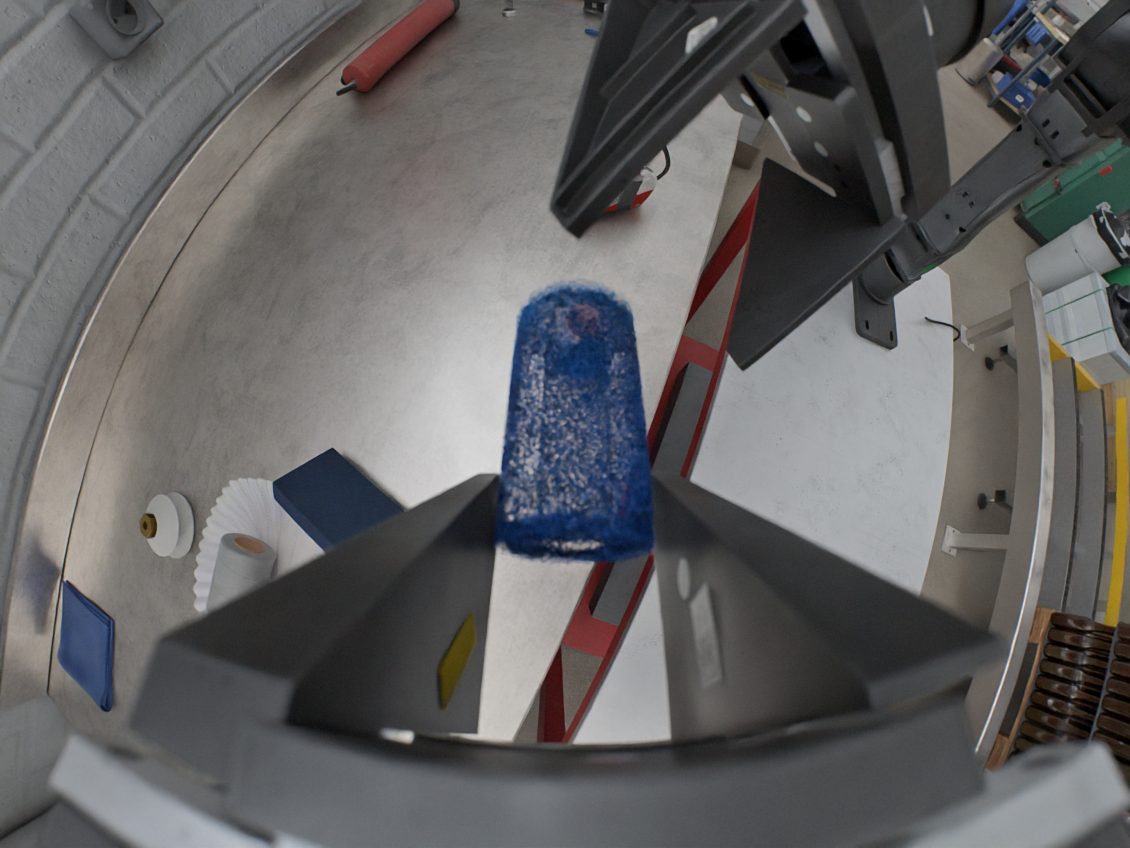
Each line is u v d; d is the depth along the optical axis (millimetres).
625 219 399
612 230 396
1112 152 786
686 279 385
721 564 56
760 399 401
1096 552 875
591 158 74
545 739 445
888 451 390
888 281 377
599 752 51
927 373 410
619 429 103
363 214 404
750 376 406
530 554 111
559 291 125
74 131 194
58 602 305
